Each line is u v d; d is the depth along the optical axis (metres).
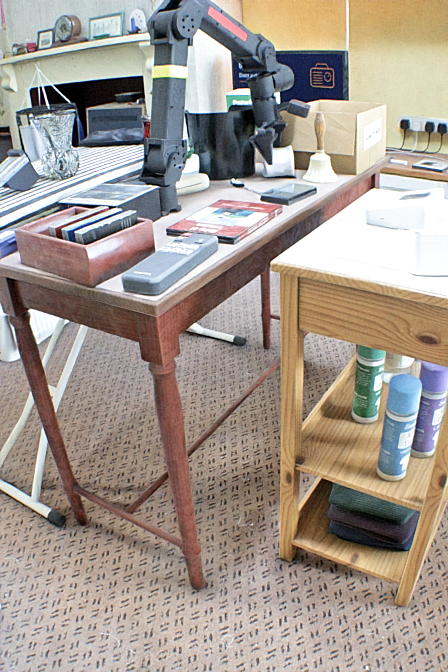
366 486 0.933
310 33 2.446
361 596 1.062
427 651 0.926
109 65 2.595
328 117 1.197
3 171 1.034
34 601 1.085
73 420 1.658
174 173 0.992
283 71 1.136
